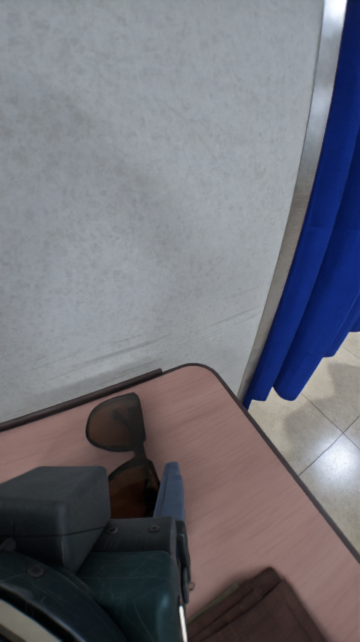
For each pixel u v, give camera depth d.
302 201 0.292
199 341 0.371
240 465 0.182
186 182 0.204
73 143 0.142
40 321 0.214
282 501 0.155
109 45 0.110
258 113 0.189
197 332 0.354
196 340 0.365
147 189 0.191
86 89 0.123
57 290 0.205
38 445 0.192
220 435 0.207
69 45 0.100
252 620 0.088
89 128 0.140
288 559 0.121
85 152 0.149
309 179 0.273
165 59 0.130
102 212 0.184
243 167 0.221
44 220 0.164
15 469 0.171
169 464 0.156
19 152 0.128
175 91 0.148
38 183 0.146
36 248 0.173
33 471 0.065
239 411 0.228
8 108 0.108
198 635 0.084
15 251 0.166
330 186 0.354
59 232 0.176
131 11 0.099
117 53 0.115
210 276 0.296
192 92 0.154
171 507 0.089
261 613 0.091
